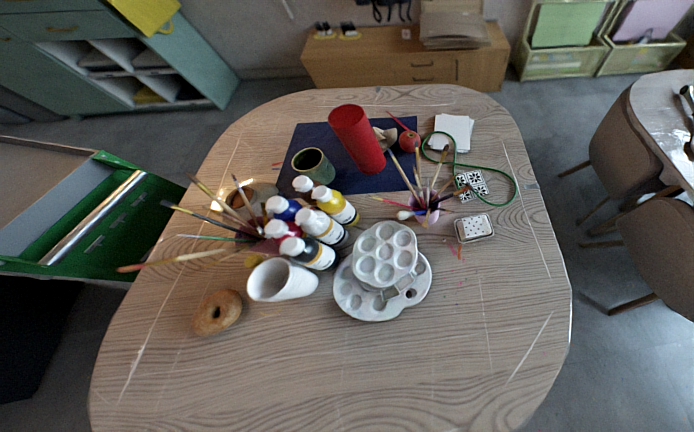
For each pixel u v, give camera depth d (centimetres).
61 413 90.3
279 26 174.3
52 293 104.2
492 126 80.2
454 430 40.1
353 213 57.1
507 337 47.7
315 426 40.0
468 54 170.9
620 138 92.4
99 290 113.9
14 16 116.0
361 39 171.6
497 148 75.0
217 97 179.3
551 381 44.1
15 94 152.2
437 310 50.0
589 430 92.7
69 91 151.6
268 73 202.9
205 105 182.7
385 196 64.5
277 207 44.8
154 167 153.3
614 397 98.3
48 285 103.7
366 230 55.3
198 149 162.4
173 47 150.9
